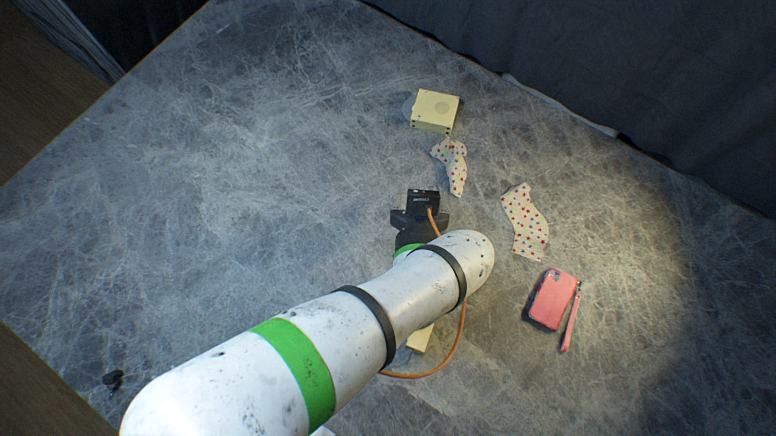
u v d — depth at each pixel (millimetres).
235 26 1254
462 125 1130
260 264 996
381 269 991
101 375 908
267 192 1061
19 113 2127
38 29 2214
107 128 1129
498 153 1100
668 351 925
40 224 1032
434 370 609
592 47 959
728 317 950
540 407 885
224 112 1146
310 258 1001
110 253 1005
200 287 976
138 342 932
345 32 1244
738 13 735
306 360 380
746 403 886
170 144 1111
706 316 951
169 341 933
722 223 1031
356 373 416
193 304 962
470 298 967
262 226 1029
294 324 406
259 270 990
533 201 1052
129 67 1642
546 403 888
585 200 1053
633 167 1086
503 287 976
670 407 884
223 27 1253
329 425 874
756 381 902
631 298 966
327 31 1246
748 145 919
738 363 915
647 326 944
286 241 1016
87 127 1130
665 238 1017
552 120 1136
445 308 565
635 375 907
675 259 999
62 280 982
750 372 908
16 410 1636
